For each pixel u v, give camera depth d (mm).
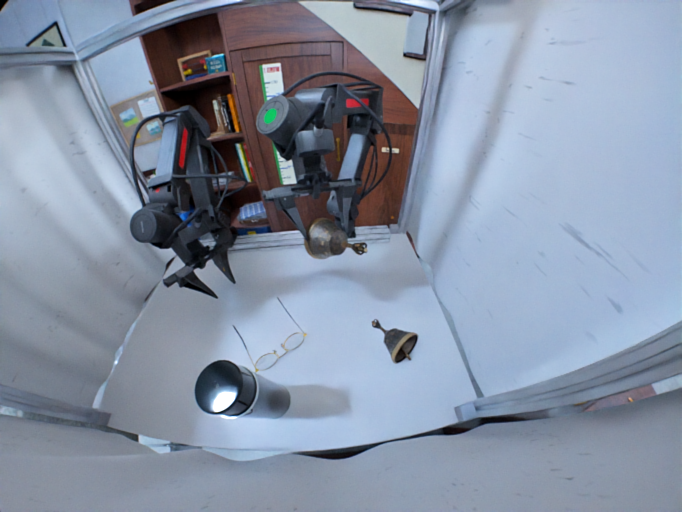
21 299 124
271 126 218
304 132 197
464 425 668
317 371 349
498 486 68
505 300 267
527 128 190
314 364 359
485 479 80
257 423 271
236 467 179
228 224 529
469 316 367
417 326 425
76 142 208
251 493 98
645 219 86
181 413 257
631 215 97
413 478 114
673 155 56
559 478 51
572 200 151
